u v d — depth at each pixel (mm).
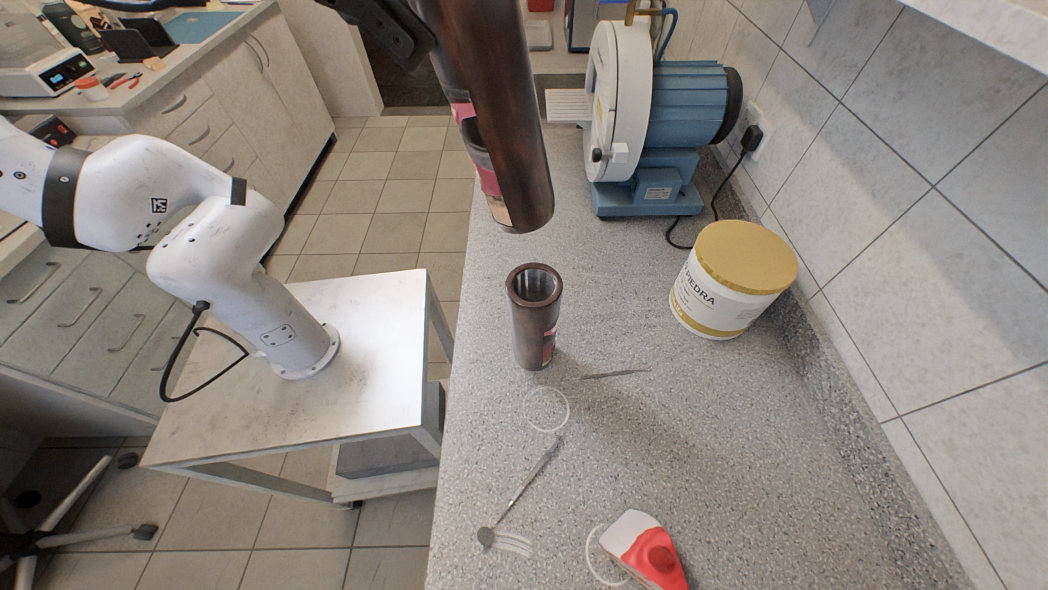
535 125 288
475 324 642
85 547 1170
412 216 2133
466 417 544
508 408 552
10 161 361
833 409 519
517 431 531
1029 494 328
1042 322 318
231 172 1642
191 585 1112
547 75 1267
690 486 487
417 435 650
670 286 693
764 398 560
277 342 578
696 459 508
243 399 631
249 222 486
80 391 1056
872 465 460
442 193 2261
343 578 1124
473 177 2360
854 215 503
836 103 529
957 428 384
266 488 804
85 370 1053
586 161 829
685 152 757
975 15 191
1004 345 345
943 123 392
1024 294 330
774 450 515
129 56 1367
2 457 1261
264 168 1851
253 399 631
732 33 790
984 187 358
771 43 666
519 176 304
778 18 646
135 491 1268
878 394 472
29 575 1043
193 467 630
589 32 1303
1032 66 170
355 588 1109
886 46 453
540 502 476
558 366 594
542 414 546
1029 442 328
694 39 968
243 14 1706
